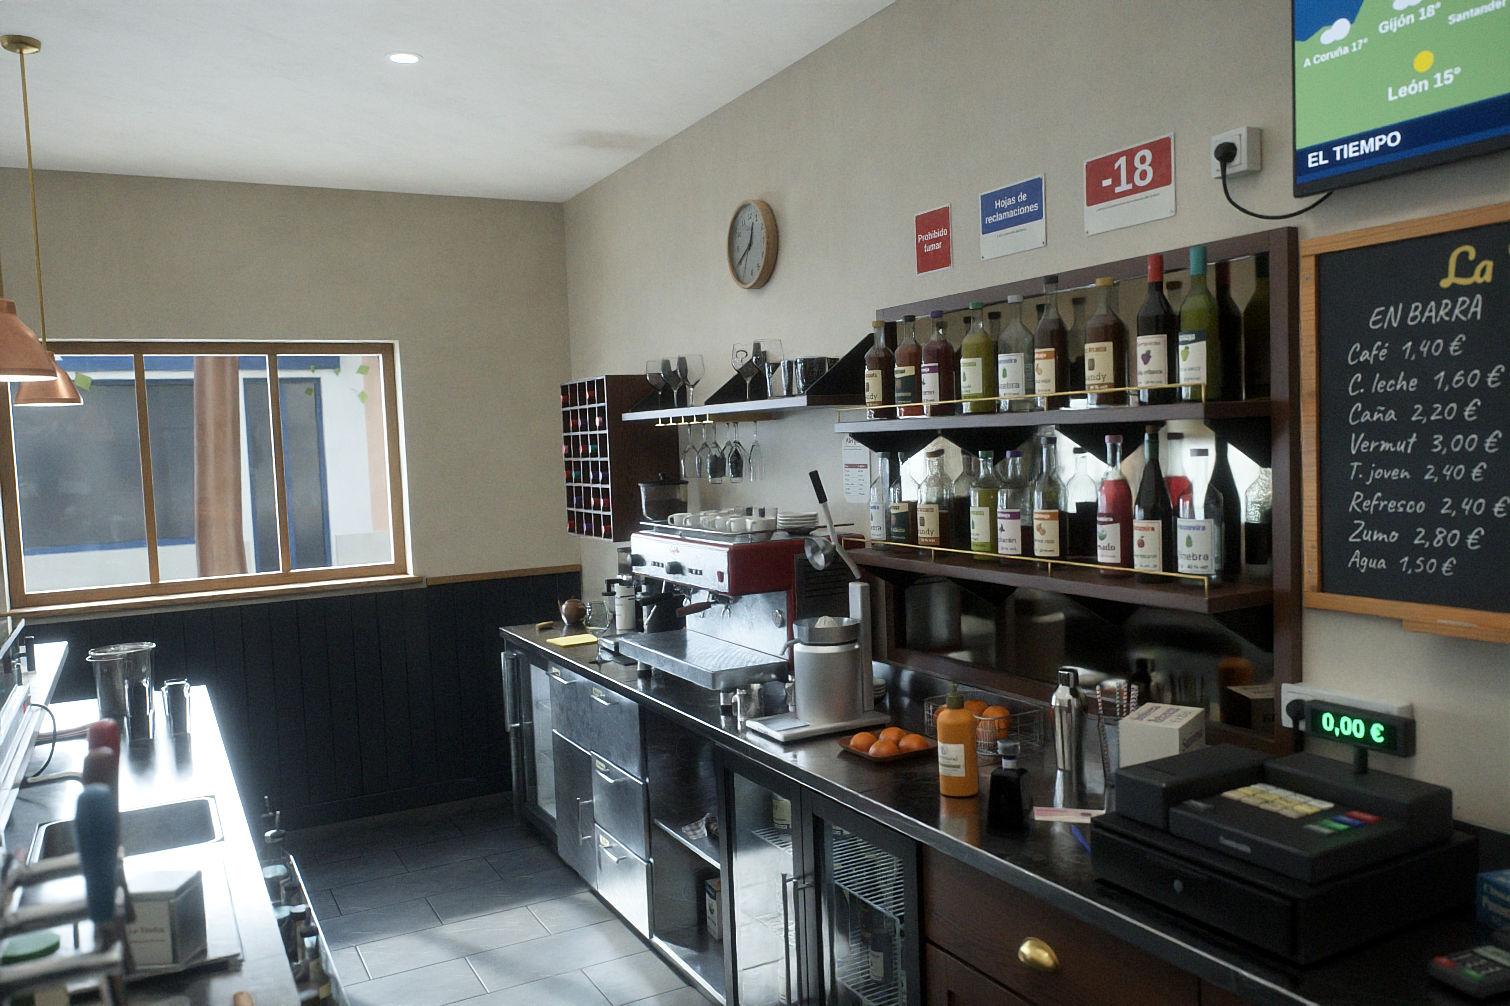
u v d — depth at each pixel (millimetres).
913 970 2339
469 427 5531
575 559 5810
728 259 4087
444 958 3837
